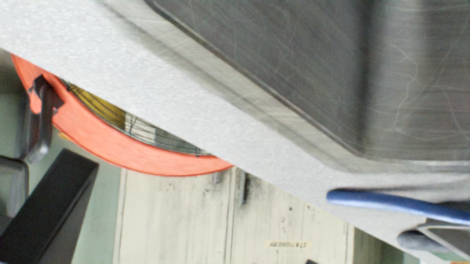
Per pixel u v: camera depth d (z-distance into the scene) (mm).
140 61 647
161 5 544
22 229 104
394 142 900
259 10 665
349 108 850
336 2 805
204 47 601
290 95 724
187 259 3806
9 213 4494
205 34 594
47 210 107
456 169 905
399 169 923
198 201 3840
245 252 3731
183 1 567
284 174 1001
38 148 1801
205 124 809
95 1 531
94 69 673
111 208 4417
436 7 912
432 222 1077
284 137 817
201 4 588
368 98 889
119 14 551
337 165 917
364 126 884
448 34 904
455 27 903
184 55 618
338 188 1059
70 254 121
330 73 801
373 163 905
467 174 938
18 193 4519
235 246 3750
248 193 3775
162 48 603
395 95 905
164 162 1917
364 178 993
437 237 1161
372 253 3819
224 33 618
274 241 3700
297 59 733
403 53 909
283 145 868
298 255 3657
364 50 879
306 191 1091
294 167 962
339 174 981
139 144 1811
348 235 3608
